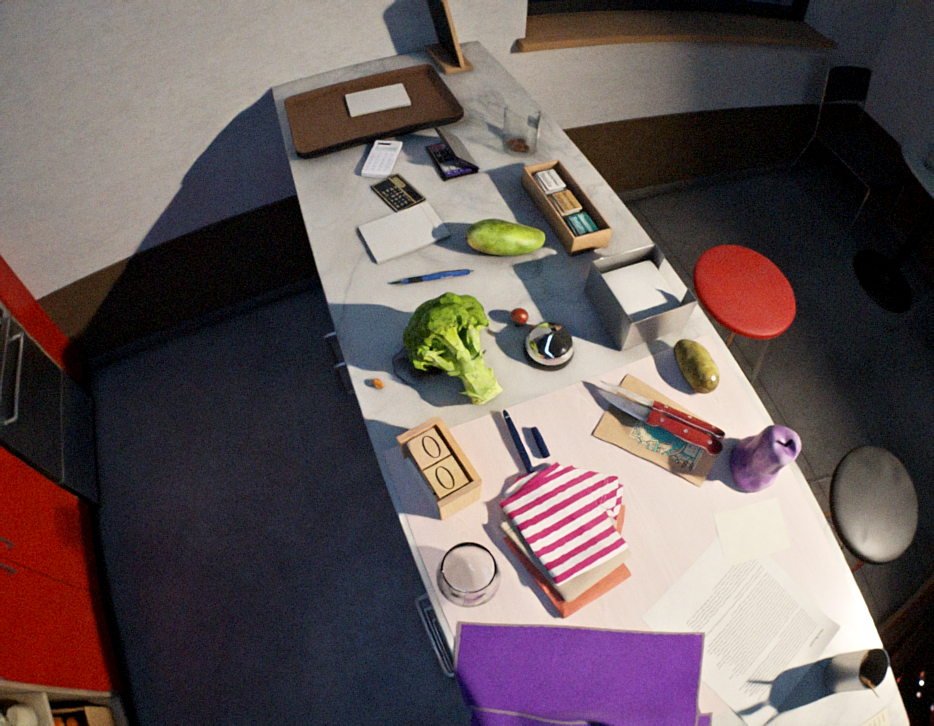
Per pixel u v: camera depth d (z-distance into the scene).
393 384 0.898
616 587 0.734
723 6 1.789
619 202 1.119
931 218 1.806
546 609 0.720
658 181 2.380
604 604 0.721
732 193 2.500
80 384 1.805
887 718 0.574
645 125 2.045
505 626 0.707
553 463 0.831
